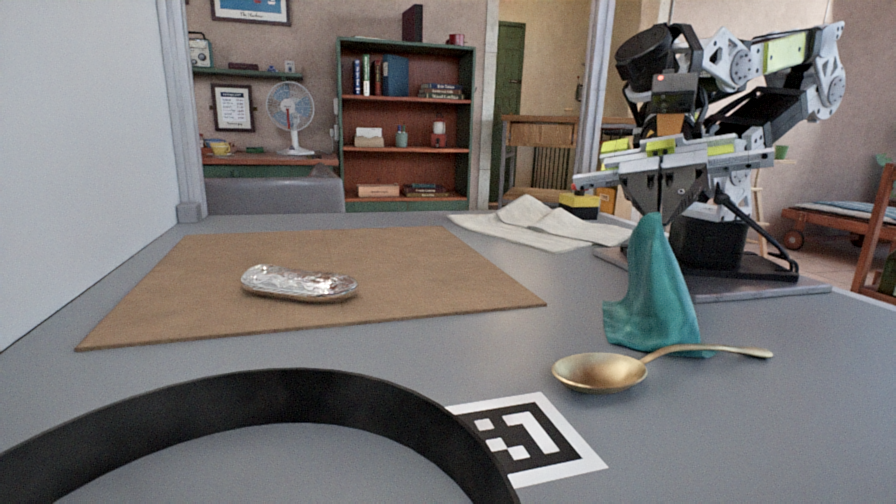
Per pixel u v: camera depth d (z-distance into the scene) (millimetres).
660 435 321
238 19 2592
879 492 276
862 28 3682
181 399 292
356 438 309
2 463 226
